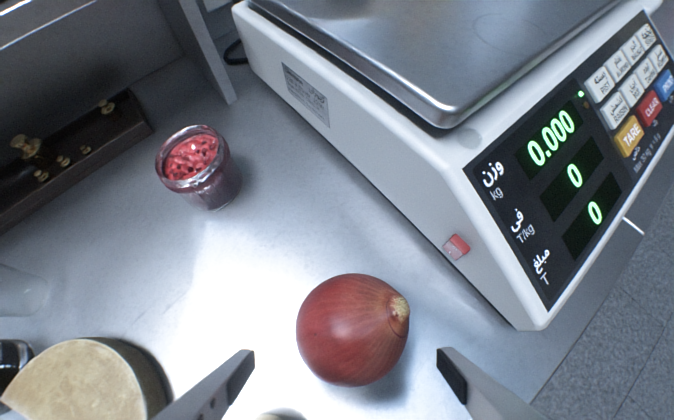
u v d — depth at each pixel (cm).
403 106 16.9
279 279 22.1
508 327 19.3
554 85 17.7
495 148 15.5
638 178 19.0
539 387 17.2
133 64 34.2
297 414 17.6
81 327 20.8
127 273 22.9
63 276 23.0
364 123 18.6
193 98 33.1
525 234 15.4
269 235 23.9
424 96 13.2
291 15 18.1
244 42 28.1
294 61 21.3
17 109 28.3
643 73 20.6
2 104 26.9
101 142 29.5
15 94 27.2
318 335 13.9
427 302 20.6
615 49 20.4
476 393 8.9
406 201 20.5
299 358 19.3
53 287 22.5
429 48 14.9
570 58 18.8
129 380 16.6
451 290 20.9
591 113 18.3
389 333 13.5
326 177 26.3
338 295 14.8
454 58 14.4
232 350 19.7
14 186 27.5
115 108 30.2
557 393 83.7
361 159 22.6
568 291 15.9
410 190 19.0
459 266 19.5
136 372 17.1
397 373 18.5
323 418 17.4
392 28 16.0
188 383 18.7
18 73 26.2
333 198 25.2
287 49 21.1
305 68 20.5
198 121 31.1
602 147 18.2
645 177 19.5
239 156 28.1
